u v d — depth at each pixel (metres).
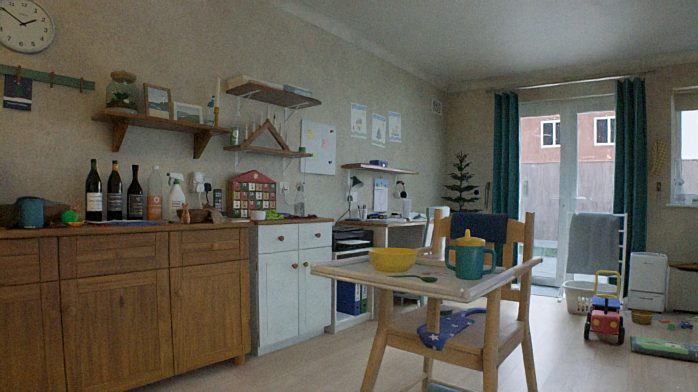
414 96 4.071
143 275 1.549
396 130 3.809
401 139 3.890
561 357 2.145
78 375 1.333
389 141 3.722
